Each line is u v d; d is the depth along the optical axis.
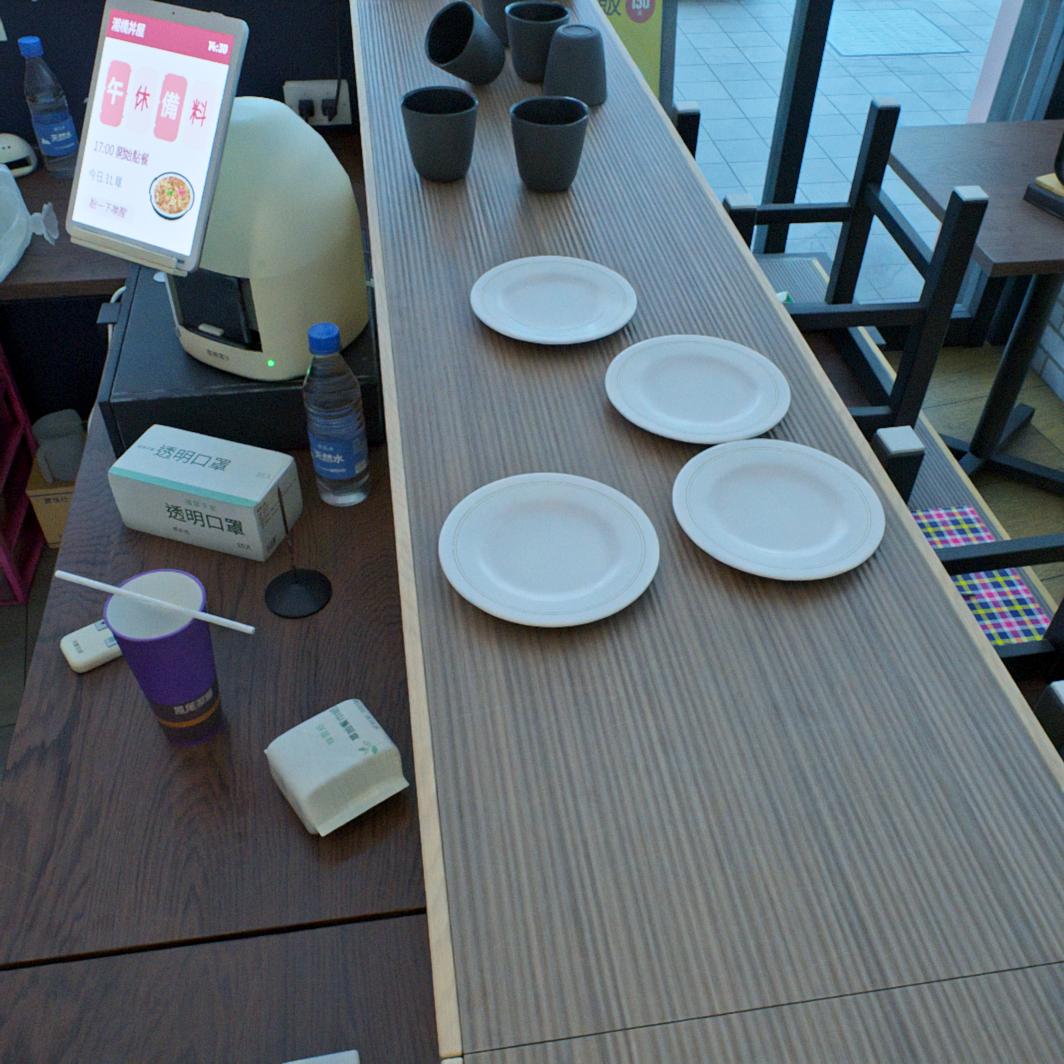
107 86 1.101
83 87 1.984
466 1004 0.544
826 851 0.613
